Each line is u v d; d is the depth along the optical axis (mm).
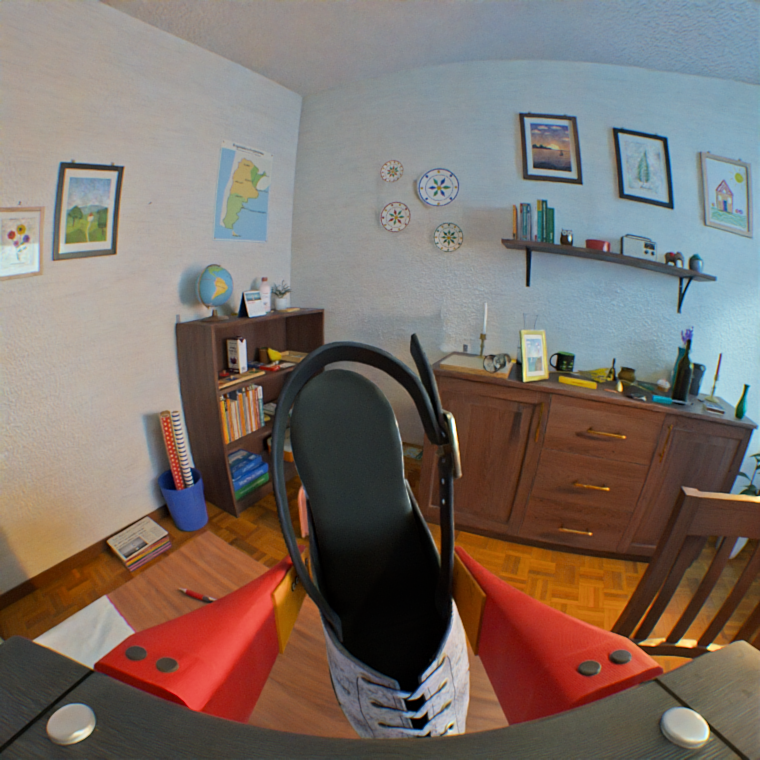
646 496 1171
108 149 921
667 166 1075
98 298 1119
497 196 1582
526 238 1425
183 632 50
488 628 76
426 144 1653
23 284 771
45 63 514
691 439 1032
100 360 1183
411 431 2151
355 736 228
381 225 1907
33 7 383
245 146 1623
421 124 1624
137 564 1169
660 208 1188
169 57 944
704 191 1010
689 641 370
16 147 568
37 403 903
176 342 1570
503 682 57
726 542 345
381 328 2072
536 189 1479
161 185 1247
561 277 1553
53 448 981
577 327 1578
